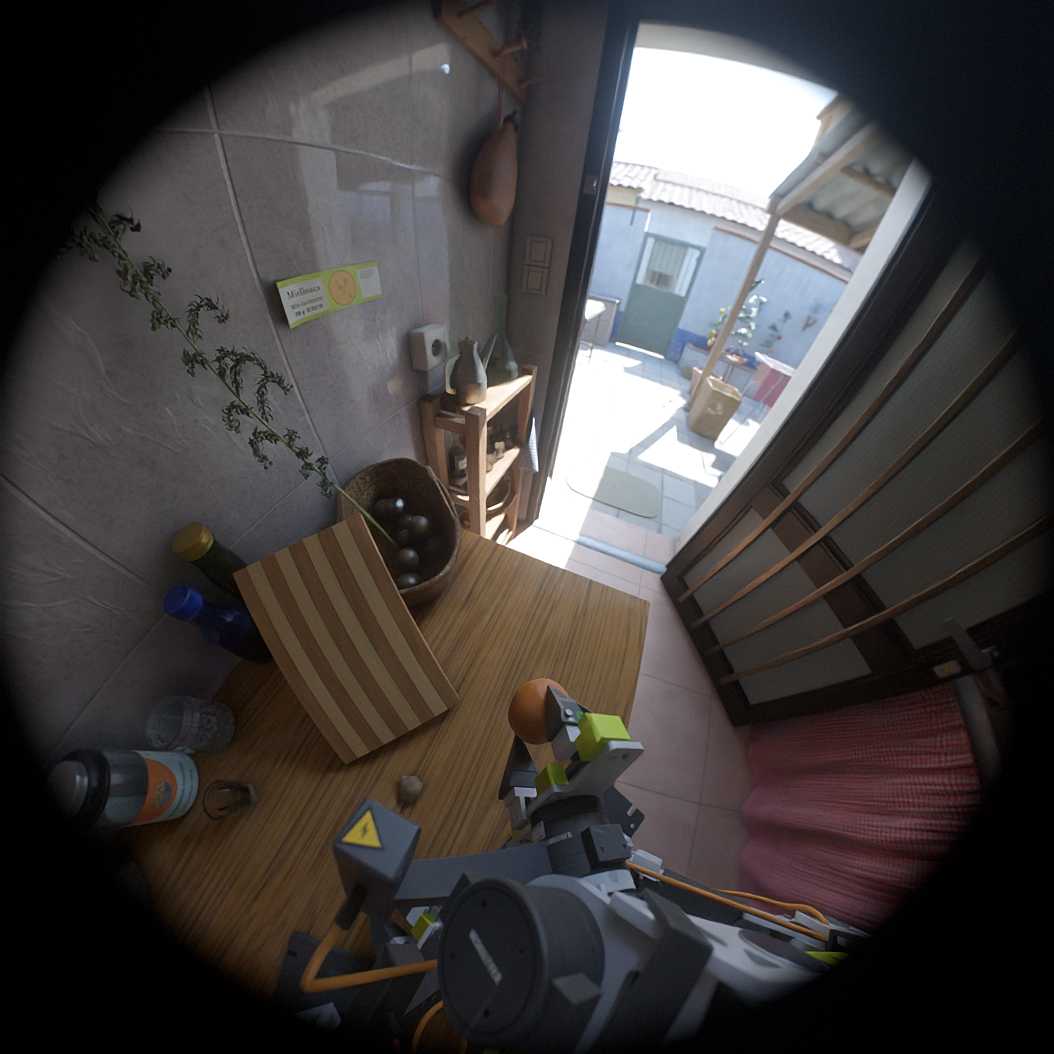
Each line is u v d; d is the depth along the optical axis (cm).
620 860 10.8
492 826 28.6
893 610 43.6
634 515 176.2
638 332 441.5
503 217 48.7
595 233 62.1
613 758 13.7
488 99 31.9
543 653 45.6
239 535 33.7
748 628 93.9
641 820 29.0
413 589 38.3
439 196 38.8
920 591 38.4
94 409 13.5
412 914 17.4
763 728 92.9
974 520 28.7
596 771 14.2
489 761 34.3
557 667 44.2
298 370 33.8
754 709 86.9
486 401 69.1
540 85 34.8
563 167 48.8
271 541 39.6
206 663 31.4
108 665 17.8
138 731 20.9
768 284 298.8
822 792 55.9
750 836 68.0
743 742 92.7
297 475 40.8
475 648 45.1
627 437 239.6
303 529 45.6
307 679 30.3
